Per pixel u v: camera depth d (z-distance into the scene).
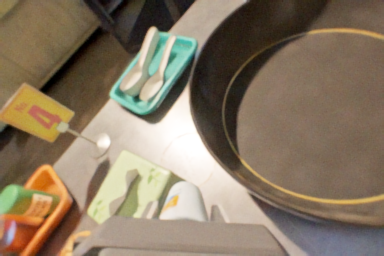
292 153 0.261
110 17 2.139
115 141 0.401
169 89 0.393
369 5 0.276
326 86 0.282
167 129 0.365
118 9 2.365
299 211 0.161
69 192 0.389
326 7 0.305
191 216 0.147
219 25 0.300
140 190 0.255
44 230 0.320
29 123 0.300
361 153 0.232
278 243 0.102
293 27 0.335
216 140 0.282
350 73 0.277
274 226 0.238
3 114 0.272
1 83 1.757
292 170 0.252
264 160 0.271
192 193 0.183
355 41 0.294
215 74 0.330
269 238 0.103
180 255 0.090
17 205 0.311
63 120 0.337
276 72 0.323
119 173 0.280
